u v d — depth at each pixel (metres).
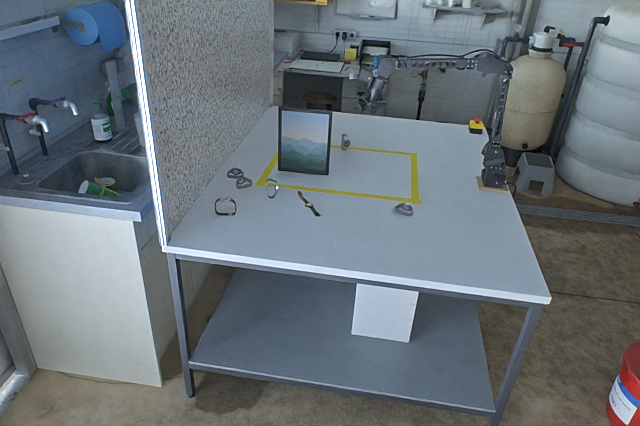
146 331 1.960
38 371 2.166
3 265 1.887
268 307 2.270
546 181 3.851
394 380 1.940
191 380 2.035
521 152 4.279
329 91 4.723
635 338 2.540
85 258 1.808
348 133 2.663
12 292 1.957
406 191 2.108
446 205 2.018
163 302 2.047
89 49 2.295
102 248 1.771
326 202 1.989
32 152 1.994
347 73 3.944
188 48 1.696
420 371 1.987
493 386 2.223
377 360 2.026
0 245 1.836
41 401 2.035
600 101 3.677
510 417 2.085
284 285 2.413
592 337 2.530
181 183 1.779
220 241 1.710
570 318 2.648
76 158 2.024
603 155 3.743
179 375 2.187
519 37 3.980
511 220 1.939
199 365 1.972
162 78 1.529
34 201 1.706
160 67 1.507
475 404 1.861
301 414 2.045
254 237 1.743
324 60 4.231
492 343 2.456
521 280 1.605
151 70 1.452
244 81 2.400
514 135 4.167
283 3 4.378
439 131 2.761
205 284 2.738
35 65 1.951
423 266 1.644
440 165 2.360
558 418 2.092
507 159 4.332
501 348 2.430
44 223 1.750
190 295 2.367
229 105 2.215
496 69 1.908
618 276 3.003
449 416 2.073
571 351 2.436
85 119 2.333
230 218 1.845
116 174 2.099
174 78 1.614
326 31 4.447
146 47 1.406
